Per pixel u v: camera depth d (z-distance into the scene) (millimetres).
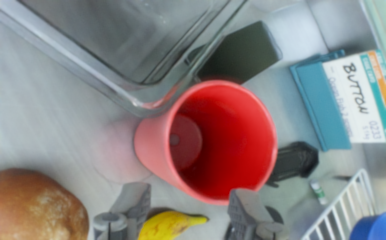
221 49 324
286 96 393
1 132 209
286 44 403
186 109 277
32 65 225
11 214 160
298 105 406
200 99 245
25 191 175
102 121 256
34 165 222
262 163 237
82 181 242
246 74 341
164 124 185
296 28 421
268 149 238
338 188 456
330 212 441
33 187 182
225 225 322
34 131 224
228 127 270
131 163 268
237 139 265
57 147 233
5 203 163
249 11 368
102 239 79
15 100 217
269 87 375
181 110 281
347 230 473
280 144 380
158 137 191
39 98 227
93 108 252
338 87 374
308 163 406
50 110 232
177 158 285
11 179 179
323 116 401
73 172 239
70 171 237
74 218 193
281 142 381
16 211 163
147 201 119
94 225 88
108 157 257
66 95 240
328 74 375
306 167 403
